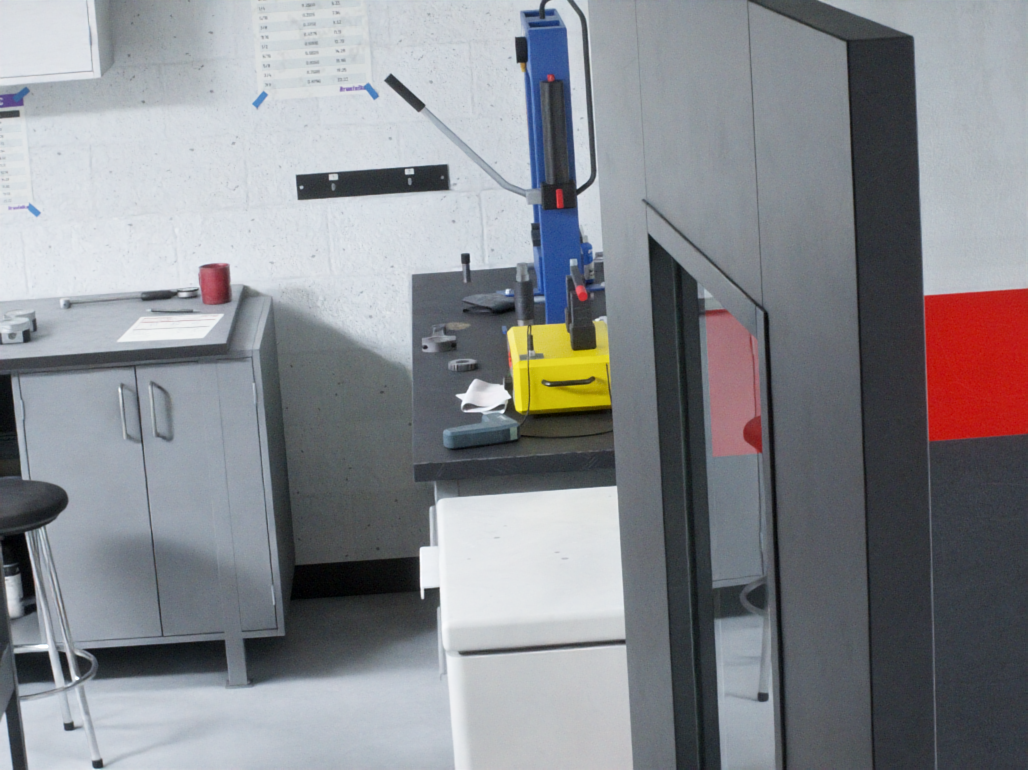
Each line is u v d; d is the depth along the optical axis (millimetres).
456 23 7198
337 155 7264
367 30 7190
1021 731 2996
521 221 7326
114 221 7278
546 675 4603
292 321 7361
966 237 2866
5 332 6736
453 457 5423
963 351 2894
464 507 5249
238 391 6678
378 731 6487
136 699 6805
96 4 6861
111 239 7289
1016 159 2849
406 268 7342
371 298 7356
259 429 6702
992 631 2968
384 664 6961
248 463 6720
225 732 6539
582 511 5171
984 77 2828
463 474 5407
